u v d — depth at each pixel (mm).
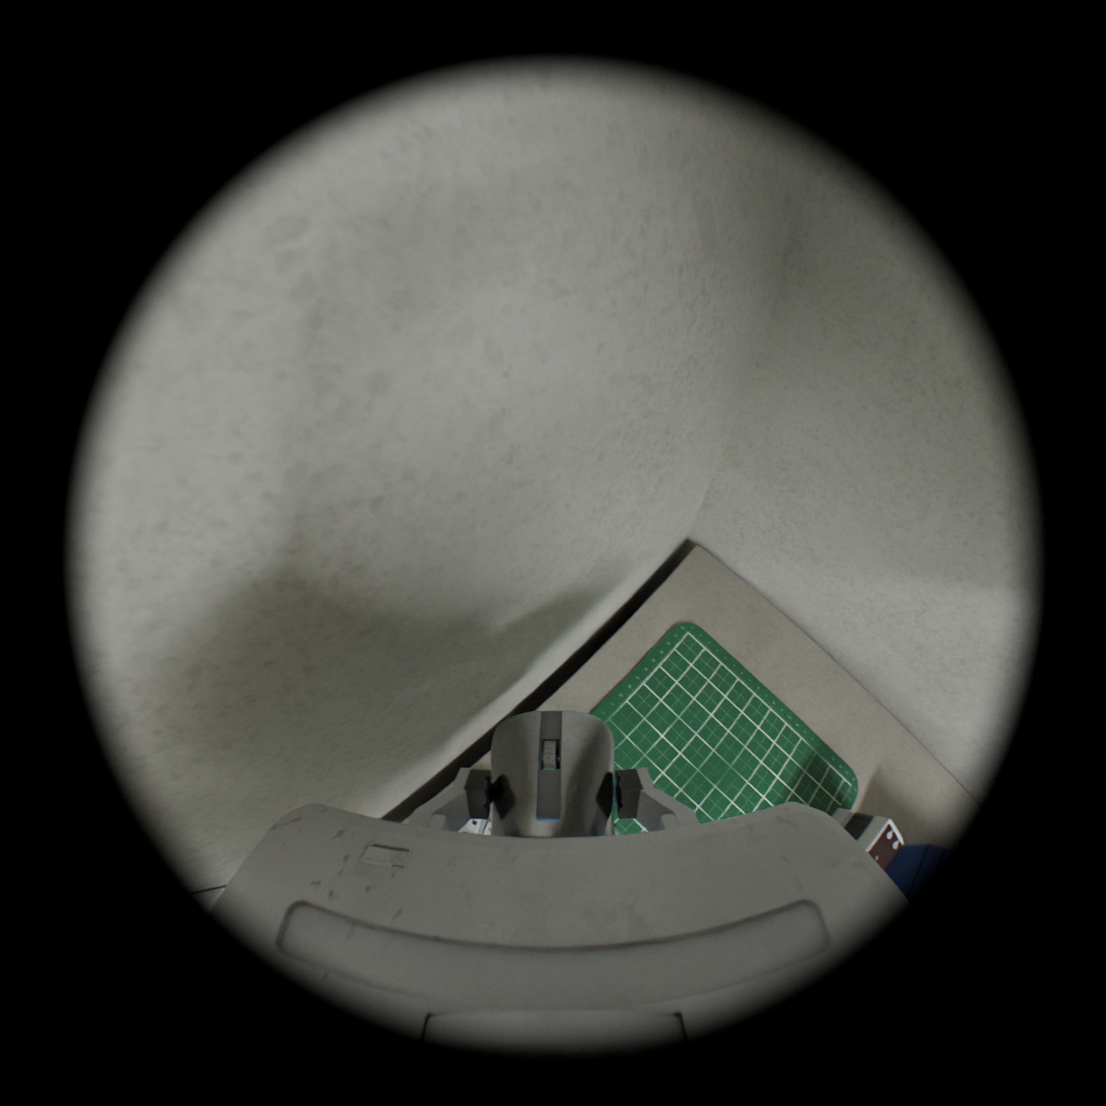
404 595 108
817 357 176
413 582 107
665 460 204
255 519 55
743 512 329
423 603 118
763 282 145
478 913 57
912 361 123
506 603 168
